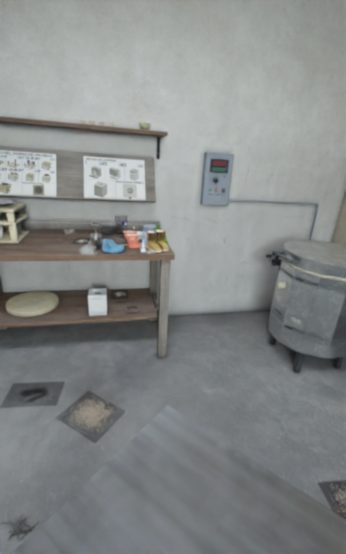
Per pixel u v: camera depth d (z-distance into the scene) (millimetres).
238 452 937
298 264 1824
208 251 2541
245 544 710
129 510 762
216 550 695
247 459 916
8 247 1696
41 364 1966
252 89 2121
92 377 1885
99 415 1614
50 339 2233
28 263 2244
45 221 2135
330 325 1823
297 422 1660
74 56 1824
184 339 2356
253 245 2616
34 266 2263
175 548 693
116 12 1787
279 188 2461
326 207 2631
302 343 1920
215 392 1835
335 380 2016
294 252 1881
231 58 2017
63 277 2346
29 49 1764
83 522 730
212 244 2523
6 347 2107
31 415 1583
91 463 1360
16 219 1808
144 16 1825
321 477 1372
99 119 1983
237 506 788
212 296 2728
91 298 1970
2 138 1904
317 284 1760
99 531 715
